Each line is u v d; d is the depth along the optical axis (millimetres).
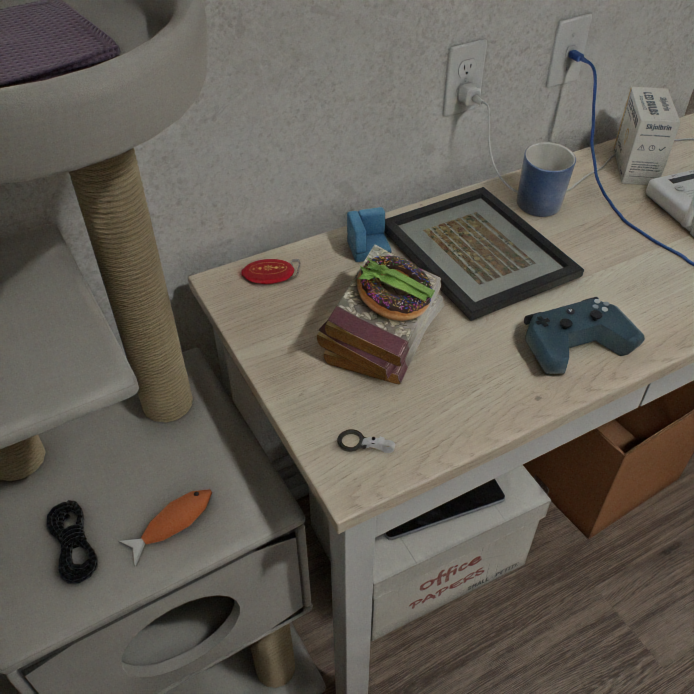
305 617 1511
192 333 1261
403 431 919
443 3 1089
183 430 1073
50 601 888
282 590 1065
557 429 1017
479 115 1266
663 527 1658
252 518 969
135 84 554
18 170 546
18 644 852
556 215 1250
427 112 1206
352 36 1050
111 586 901
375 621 1413
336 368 997
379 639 1478
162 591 902
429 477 870
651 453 1498
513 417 935
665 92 1300
